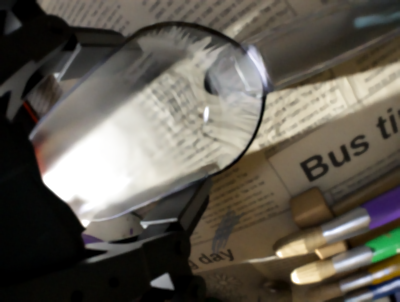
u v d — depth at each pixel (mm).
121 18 96
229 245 169
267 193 132
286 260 164
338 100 92
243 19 85
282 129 108
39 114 149
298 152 112
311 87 93
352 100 89
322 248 118
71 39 52
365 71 80
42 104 142
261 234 153
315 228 103
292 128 106
